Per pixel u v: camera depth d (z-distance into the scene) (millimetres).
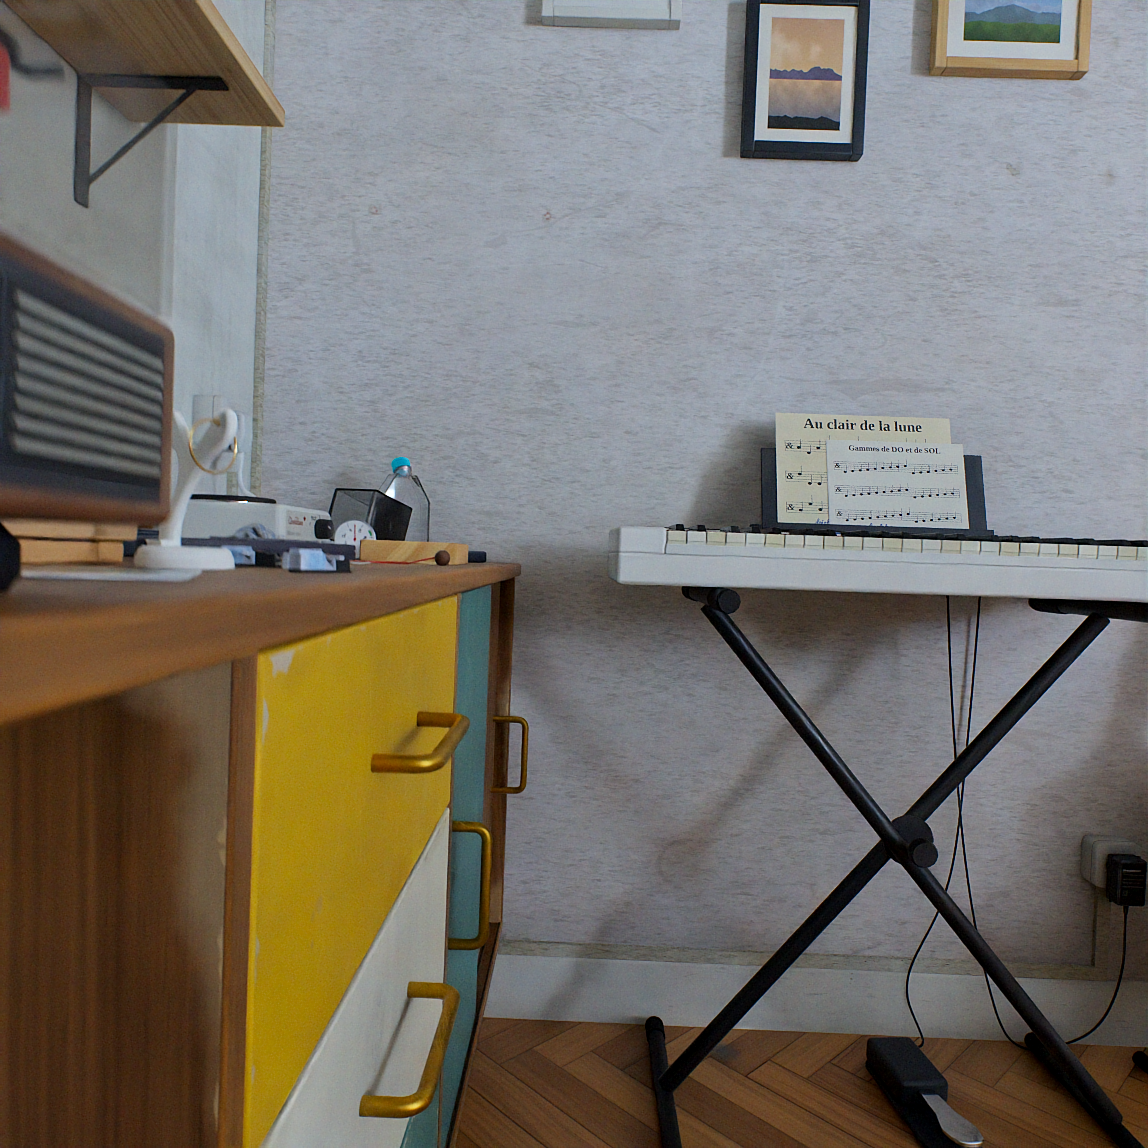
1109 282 1339
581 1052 1274
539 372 1354
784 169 1343
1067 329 1342
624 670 1362
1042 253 1340
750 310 1348
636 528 998
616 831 1367
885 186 1341
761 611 1357
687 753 1363
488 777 1250
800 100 1320
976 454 1347
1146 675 1351
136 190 979
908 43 1336
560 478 1357
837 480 1272
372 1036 466
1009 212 1339
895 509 1263
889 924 1364
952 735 1357
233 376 1264
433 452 1359
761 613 1357
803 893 1365
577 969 1361
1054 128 1336
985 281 1342
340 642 374
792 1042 1322
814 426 1293
